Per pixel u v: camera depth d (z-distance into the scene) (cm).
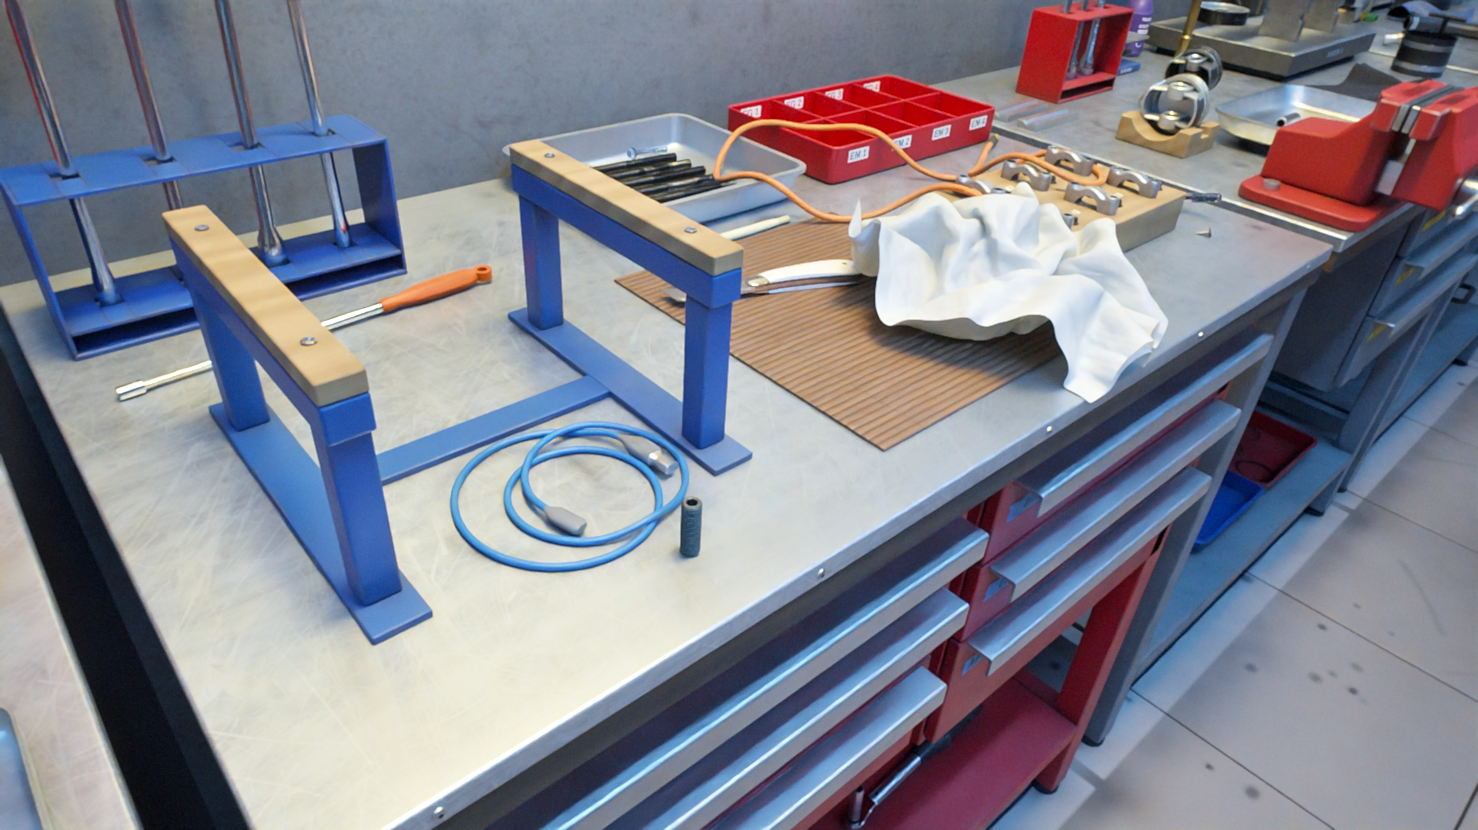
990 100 126.9
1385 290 134.2
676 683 45.3
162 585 45.4
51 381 59.2
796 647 55.4
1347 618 171.9
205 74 72.2
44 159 67.9
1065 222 78.1
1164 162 108.7
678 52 101.2
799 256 80.7
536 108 92.8
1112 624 117.5
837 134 102.0
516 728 39.7
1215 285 81.0
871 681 62.7
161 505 50.1
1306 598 175.8
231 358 52.7
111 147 70.3
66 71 66.4
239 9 71.8
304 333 39.7
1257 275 83.3
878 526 52.0
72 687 37.8
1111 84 134.8
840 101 109.1
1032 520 77.2
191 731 99.2
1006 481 61.8
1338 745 148.2
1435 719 153.5
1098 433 76.1
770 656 54.7
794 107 105.6
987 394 64.0
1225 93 137.3
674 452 56.0
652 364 65.0
